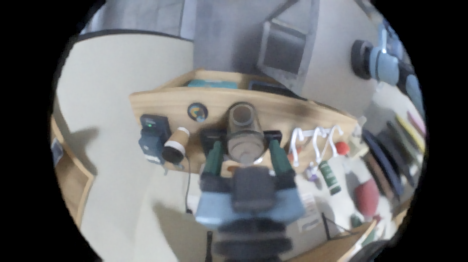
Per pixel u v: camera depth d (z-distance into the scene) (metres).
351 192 0.417
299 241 0.261
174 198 0.382
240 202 0.062
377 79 0.118
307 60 0.231
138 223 0.224
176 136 0.269
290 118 0.307
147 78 0.343
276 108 0.285
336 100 0.290
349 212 0.308
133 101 0.236
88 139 0.097
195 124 0.310
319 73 0.236
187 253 0.202
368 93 0.244
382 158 0.362
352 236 0.113
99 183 0.114
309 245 0.232
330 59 0.201
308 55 0.221
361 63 0.145
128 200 0.225
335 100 0.290
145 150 0.252
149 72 0.344
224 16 0.578
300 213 0.064
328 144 0.403
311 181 0.496
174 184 0.435
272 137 0.320
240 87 0.789
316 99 0.293
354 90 0.251
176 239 0.239
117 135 0.223
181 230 0.277
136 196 0.280
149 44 0.266
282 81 0.398
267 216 0.067
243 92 0.264
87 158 0.087
